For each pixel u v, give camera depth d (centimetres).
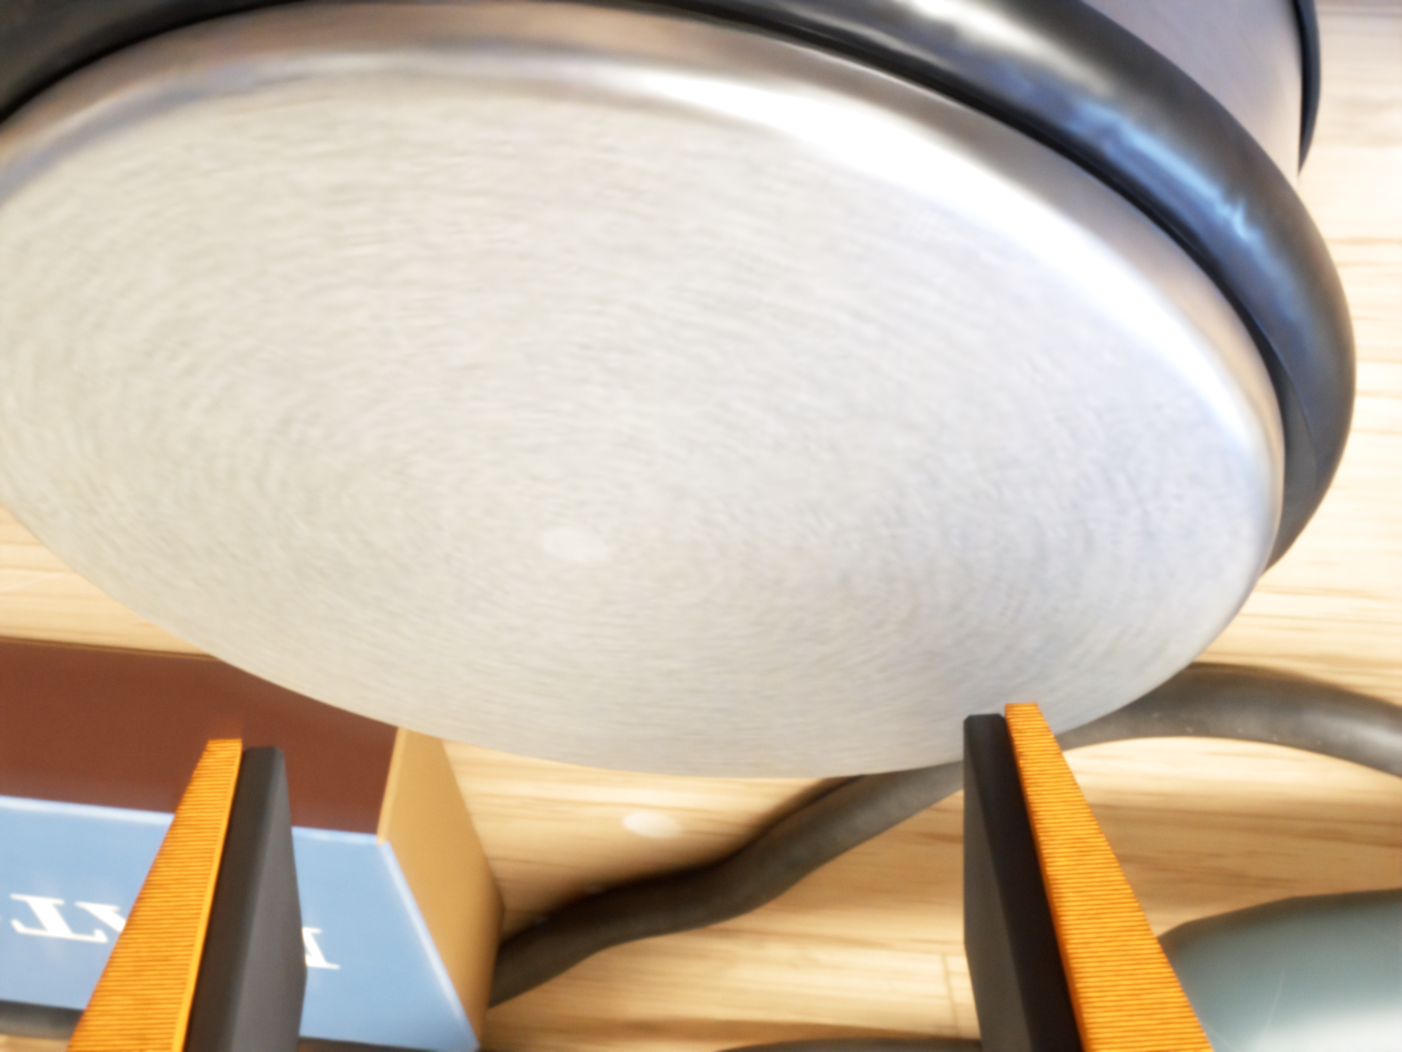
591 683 23.3
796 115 17.7
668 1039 42.6
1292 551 29.1
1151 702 30.8
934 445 19.8
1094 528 20.6
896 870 36.6
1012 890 13.9
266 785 15.0
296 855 33.4
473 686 23.7
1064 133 18.4
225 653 24.3
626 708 23.7
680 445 20.0
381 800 33.1
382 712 24.8
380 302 19.2
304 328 19.6
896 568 21.1
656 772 25.1
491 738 24.9
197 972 13.6
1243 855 35.0
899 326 18.8
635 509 20.7
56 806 33.4
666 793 35.7
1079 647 22.1
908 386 19.3
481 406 20.0
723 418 19.7
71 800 33.4
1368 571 29.2
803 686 22.9
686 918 37.1
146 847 33.9
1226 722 30.5
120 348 20.3
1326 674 31.1
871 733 23.7
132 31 18.8
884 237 18.2
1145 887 36.1
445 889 35.7
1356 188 24.2
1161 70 18.5
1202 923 29.8
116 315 20.0
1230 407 19.5
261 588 22.8
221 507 21.8
